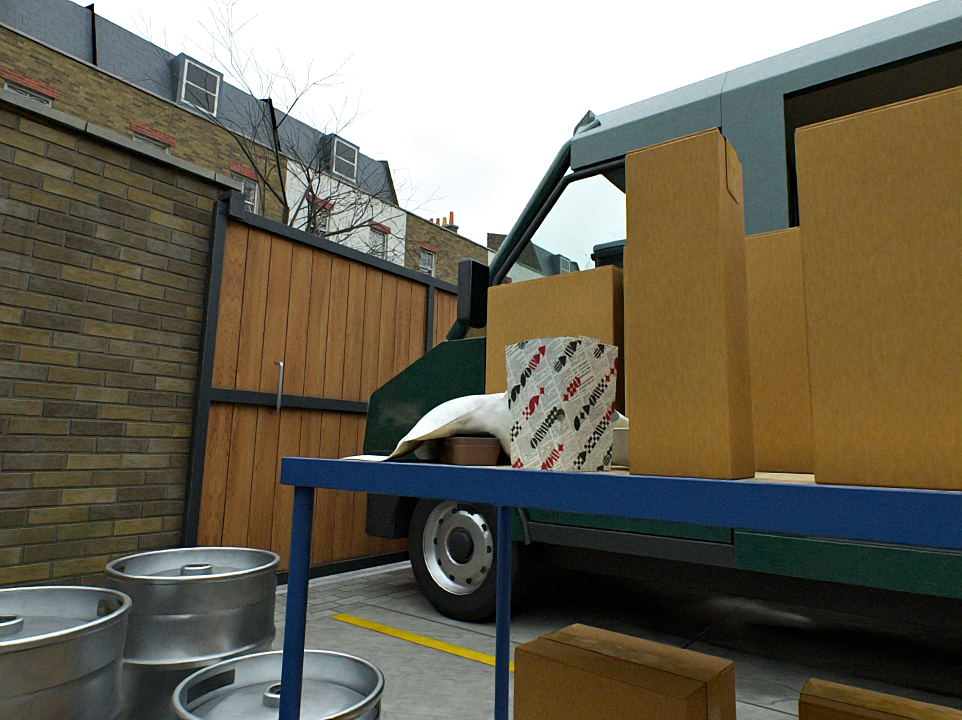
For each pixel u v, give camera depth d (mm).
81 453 2666
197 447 2978
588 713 823
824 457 540
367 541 3843
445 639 2595
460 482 654
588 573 4038
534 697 881
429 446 1050
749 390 651
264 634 1431
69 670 928
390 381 3308
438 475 674
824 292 558
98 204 2794
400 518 3179
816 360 555
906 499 417
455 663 2312
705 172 622
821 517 446
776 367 843
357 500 3802
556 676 863
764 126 2324
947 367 497
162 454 2943
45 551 2530
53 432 2584
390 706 1919
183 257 3093
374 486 732
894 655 2532
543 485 591
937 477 491
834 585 2171
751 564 2100
